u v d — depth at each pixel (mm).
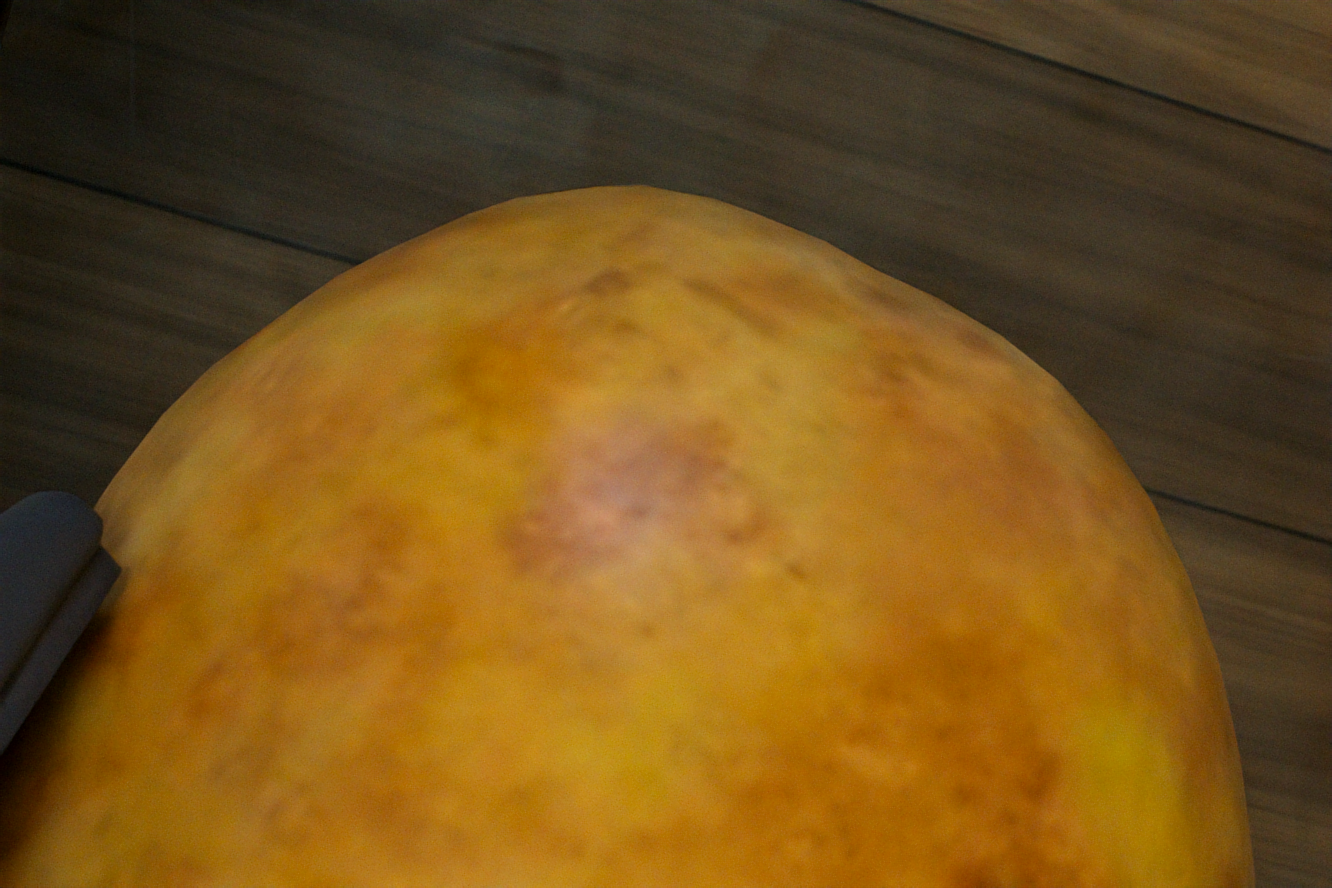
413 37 1107
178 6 1092
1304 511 1172
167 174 1095
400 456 97
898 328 106
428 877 90
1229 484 1167
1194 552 1166
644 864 90
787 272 106
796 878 92
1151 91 1153
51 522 95
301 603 95
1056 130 1148
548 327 101
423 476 97
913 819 94
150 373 1098
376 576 95
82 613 95
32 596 93
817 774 93
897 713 95
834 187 1135
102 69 1089
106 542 102
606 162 1121
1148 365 1159
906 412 102
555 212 107
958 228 1144
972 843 94
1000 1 1142
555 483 96
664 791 91
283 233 1103
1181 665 103
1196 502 1165
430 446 97
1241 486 1168
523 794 91
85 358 1094
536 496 96
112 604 99
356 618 94
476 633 93
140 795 93
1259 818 1176
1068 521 103
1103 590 101
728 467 98
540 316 101
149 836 92
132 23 1090
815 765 93
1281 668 1174
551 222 106
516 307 101
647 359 100
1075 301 1153
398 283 104
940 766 95
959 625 97
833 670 95
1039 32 1145
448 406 98
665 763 92
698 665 93
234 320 1102
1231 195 1161
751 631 94
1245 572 1170
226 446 101
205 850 91
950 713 95
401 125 1108
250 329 1103
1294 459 1171
